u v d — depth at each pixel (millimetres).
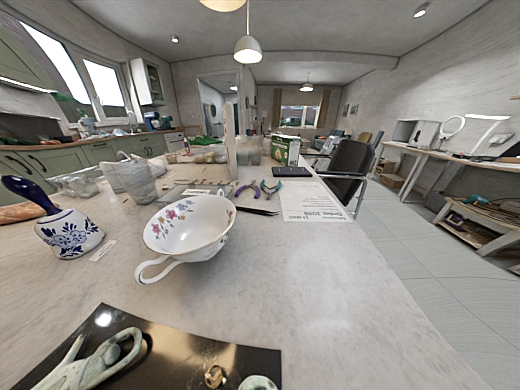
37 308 106
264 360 91
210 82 4321
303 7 1375
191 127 3406
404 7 1253
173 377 78
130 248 187
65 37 1195
